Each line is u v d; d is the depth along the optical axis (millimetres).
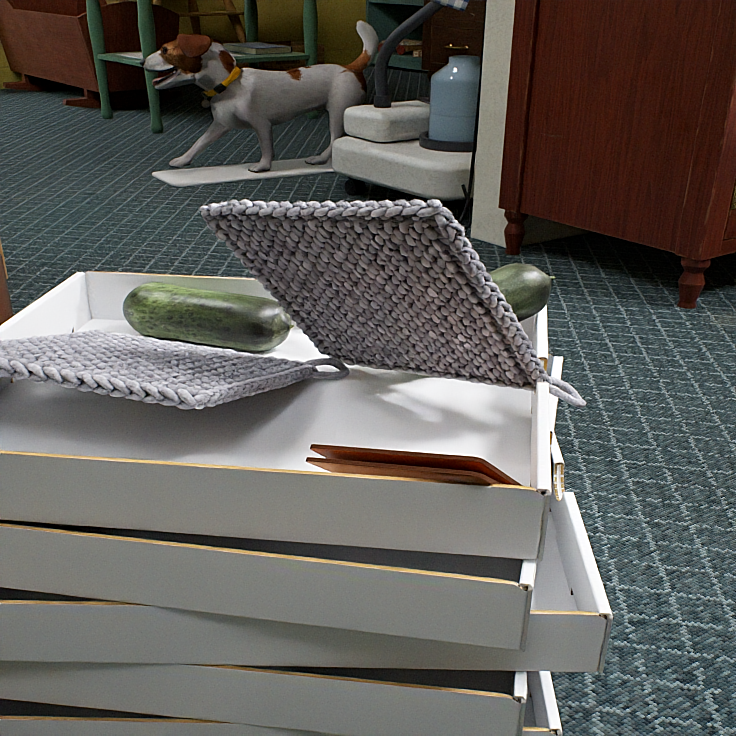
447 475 532
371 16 4643
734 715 724
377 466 549
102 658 619
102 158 2630
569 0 1533
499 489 533
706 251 1489
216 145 2817
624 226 1590
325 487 547
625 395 1246
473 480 532
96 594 598
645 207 1546
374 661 615
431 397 752
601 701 736
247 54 3153
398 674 685
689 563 904
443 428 704
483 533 550
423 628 563
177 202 2179
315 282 696
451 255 596
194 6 4068
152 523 576
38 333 805
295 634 605
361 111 2147
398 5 4697
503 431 700
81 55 3266
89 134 2968
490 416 722
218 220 686
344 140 2178
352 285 676
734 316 1520
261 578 567
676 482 1042
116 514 576
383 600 558
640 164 1527
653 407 1214
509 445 680
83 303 885
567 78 1584
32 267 1727
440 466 552
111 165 2546
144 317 838
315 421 713
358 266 651
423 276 625
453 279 613
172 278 874
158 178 2397
